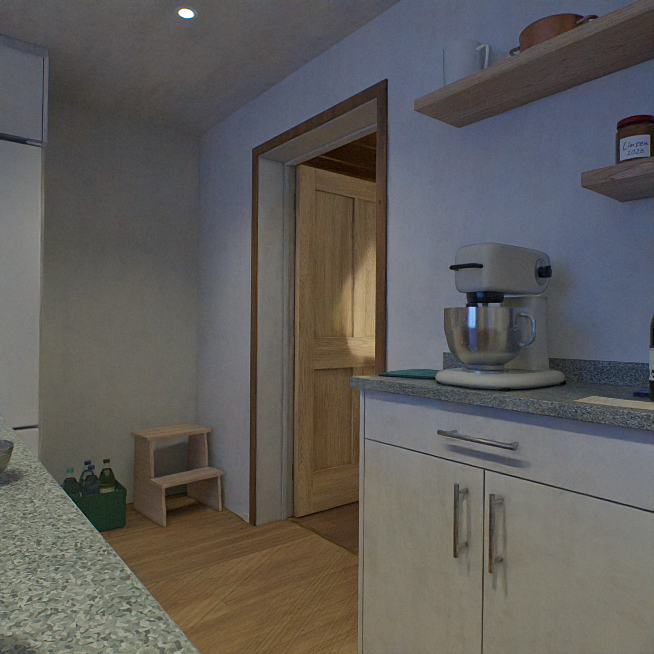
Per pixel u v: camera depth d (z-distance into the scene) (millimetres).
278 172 2788
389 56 1958
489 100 1486
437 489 1257
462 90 1425
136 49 2263
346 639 1729
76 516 380
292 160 2748
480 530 1159
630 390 1183
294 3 1933
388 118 1960
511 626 1095
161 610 255
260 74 2488
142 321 3088
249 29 2107
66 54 2305
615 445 934
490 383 1155
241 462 2841
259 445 2720
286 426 2812
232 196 2945
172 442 3207
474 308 1185
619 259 1304
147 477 2820
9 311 2127
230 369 2949
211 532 2622
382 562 1405
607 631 940
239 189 2881
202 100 2780
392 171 1942
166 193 3177
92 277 2911
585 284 1372
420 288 1829
